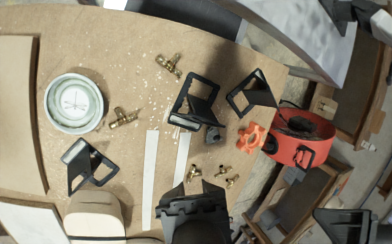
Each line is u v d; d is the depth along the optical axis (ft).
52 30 0.533
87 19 0.587
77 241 0.806
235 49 0.935
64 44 0.588
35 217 0.771
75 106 0.700
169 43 0.788
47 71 0.598
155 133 0.957
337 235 0.495
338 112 5.400
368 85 4.165
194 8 2.465
